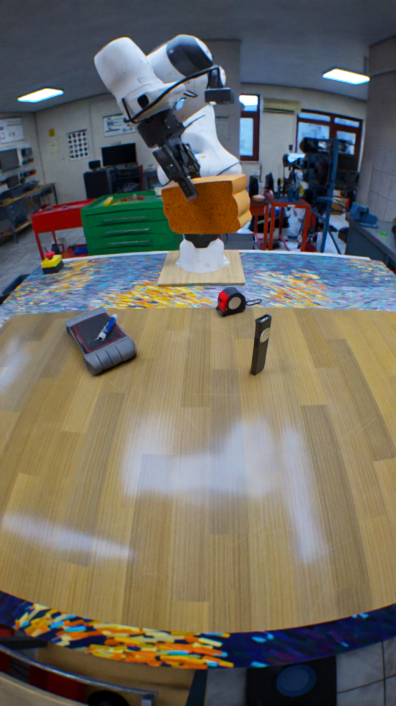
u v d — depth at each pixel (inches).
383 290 35.70
